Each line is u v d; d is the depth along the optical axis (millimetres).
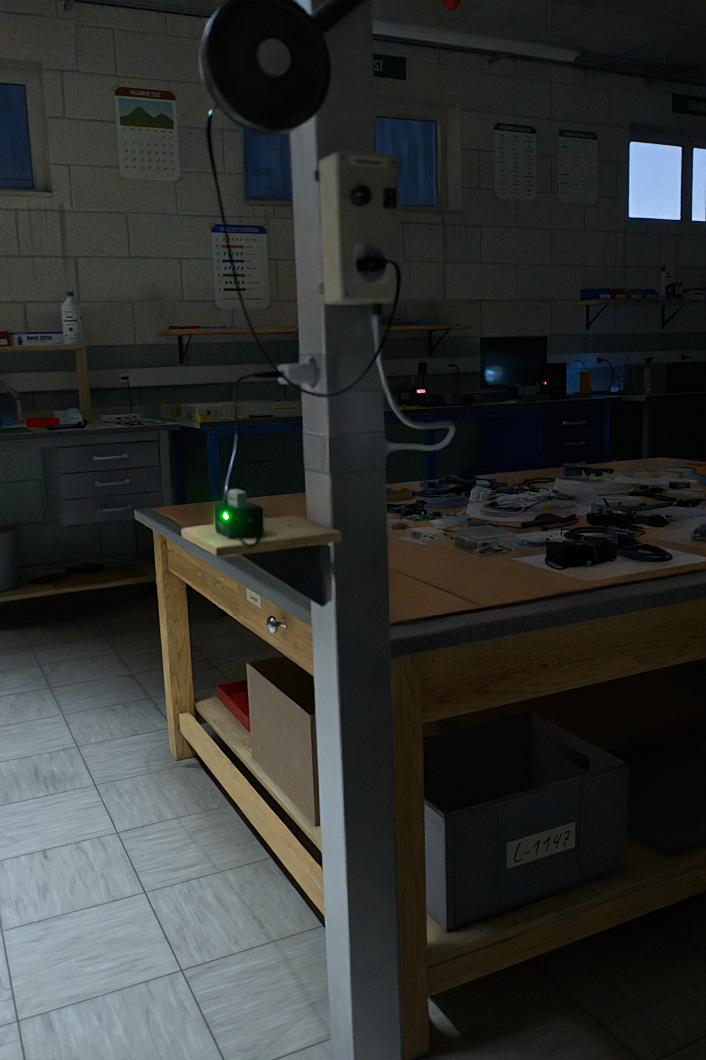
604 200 5622
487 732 1902
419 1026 1482
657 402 5111
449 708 1440
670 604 1535
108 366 4468
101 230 4361
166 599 2587
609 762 1728
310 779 1927
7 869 2109
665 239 5878
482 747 1902
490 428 5278
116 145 4333
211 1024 1585
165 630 2602
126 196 4388
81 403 4313
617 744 2192
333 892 1265
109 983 1701
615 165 5620
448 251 5199
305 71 964
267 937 1827
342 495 1136
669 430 6129
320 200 1060
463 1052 1500
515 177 5318
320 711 1235
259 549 1060
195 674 3428
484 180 5233
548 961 1722
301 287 1138
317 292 1096
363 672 1186
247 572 1761
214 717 2561
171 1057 1510
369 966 1259
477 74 5114
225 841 2207
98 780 2561
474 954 1535
